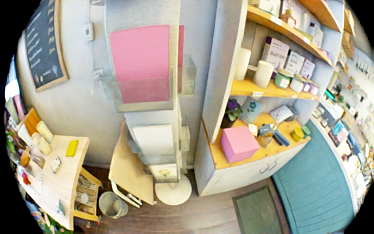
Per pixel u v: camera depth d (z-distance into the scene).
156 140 0.376
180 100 0.663
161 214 0.850
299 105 0.746
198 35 0.446
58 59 0.297
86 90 0.491
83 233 0.376
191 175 1.208
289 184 0.836
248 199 0.988
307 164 0.670
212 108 0.536
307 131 0.616
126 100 0.261
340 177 0.277
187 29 0.421
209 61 0.537
